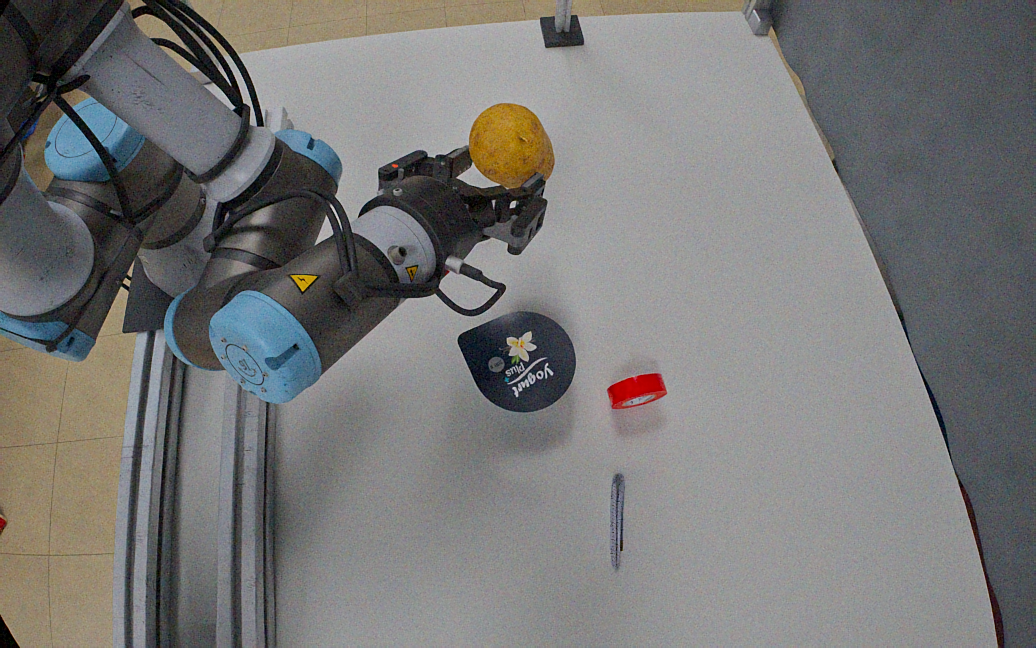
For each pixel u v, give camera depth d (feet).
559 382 1.675
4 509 3.860
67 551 3.779
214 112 1.018
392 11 6.276
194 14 0.998
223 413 1.676
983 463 1.638
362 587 1.601
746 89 2.470
